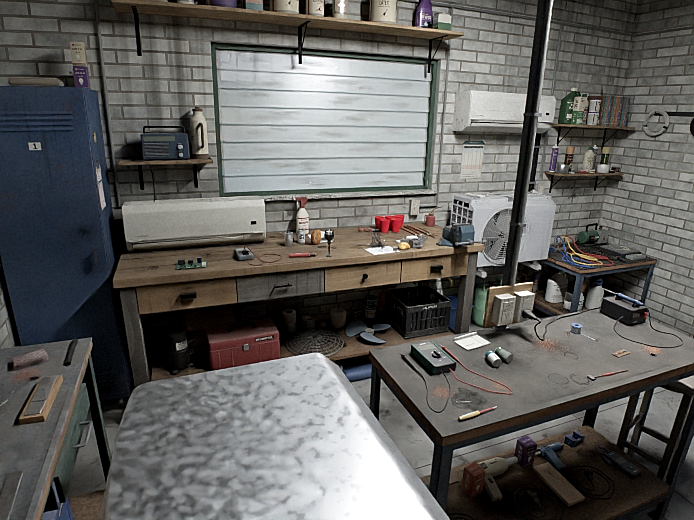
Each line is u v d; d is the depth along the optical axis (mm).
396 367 1517
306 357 1350
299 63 2795
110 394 2496
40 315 2238
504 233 3274
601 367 1536
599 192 4113
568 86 3619
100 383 2457
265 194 3022
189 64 2575
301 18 2496
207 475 893
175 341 2514
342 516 808
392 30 2781
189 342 2614
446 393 1377
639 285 3908
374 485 880
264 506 825
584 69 3628
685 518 1911
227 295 2381
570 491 1828
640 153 3782
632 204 3901
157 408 1094
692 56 3293
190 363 2656
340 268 2583
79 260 2231
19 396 1262
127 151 2593
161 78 2544
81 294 2282
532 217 3357
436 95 3245
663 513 1896
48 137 2024
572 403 1359
